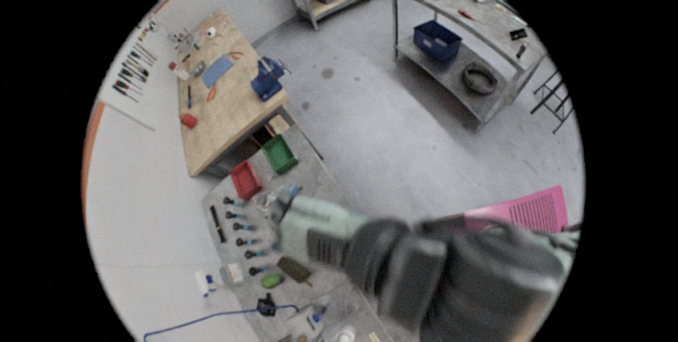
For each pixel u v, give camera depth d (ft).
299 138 2.812
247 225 2.682
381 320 1.972
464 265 0.263
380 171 5.274
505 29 2.418
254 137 4.661
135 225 1.614
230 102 3.251
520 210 2.441
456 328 0.241
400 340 1.850
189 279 1.953
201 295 1.960
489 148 4.636
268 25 7.504
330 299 2.137
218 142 3.064
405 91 5.676
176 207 2.446
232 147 3.447
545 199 2.309
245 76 3.345
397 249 0.356
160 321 1.230
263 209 2.391
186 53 4.720
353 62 6.449
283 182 2.700
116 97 1.822
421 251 0.335
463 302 0.244
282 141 2.863
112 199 1.414
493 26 2.500
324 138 5.938
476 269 0.237
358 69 6.312
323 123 6.081
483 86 4.172
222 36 4.206
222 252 2.685
